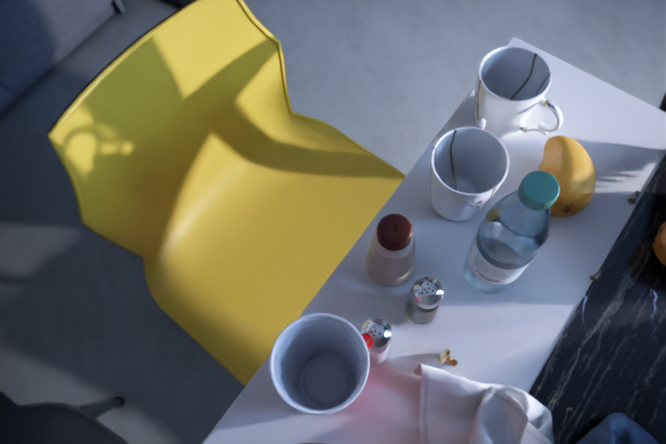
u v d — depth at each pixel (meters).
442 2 1.844
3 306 1.466
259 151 1.074
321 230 1.045
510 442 0.604
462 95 1.699
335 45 1.783
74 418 0.899
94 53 1.789
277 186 1.079
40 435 0.893
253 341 0.951
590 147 0.768
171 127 0.907
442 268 0.704
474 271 0.653
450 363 0.651
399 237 0.603
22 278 1.495
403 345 0.667
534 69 0.728
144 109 0.845
